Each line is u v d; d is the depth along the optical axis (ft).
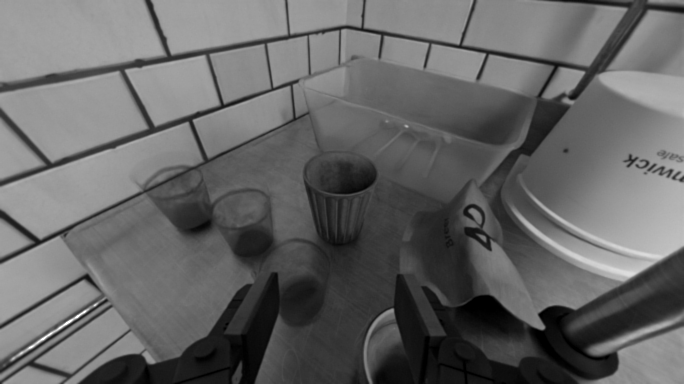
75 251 0.971
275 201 1.237
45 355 1.274
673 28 1.174
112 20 0.961
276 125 1.898
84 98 0.990
